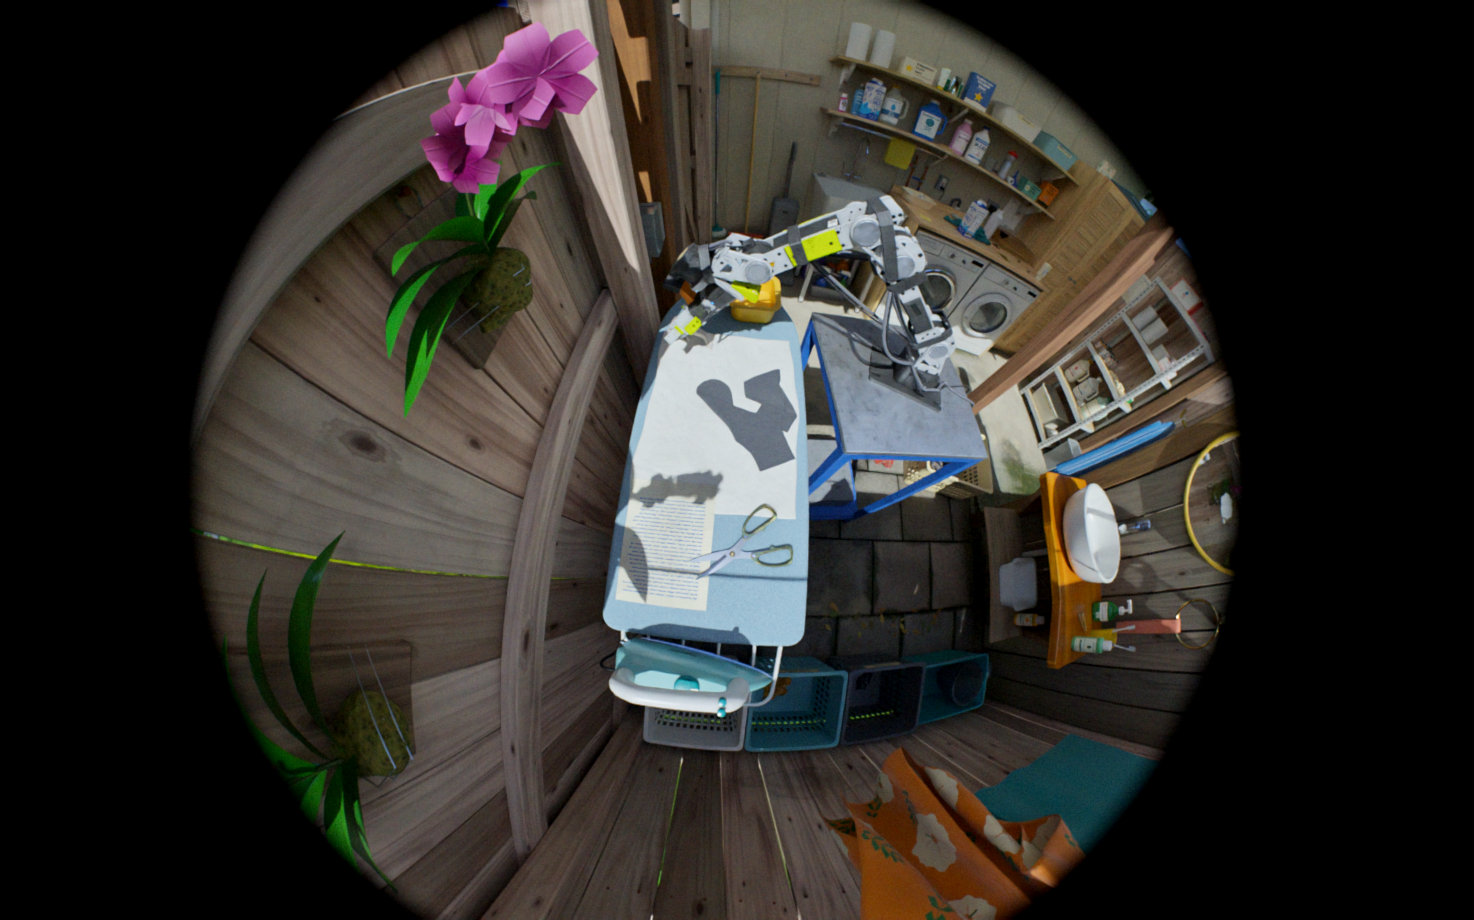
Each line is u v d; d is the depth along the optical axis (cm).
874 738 81.1
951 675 95.6
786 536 52.5
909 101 59.1
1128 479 43.7
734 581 50.1
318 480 10.9
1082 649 41.2
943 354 45.6
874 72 48.9
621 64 20.3
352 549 14.3
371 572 16.3
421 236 14.0
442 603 25.7
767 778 67.7
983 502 141.2
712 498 54.6
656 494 54.8
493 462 36.0
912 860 13.8
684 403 61.2
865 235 29.0
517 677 34.9
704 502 54.4
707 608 48.6
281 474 7.4
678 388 62.4
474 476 32.4
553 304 43.6
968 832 13.1
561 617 57.4
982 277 118.9
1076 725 39.0
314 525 10.5
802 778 66.4
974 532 137.7
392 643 16.6
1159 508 29.6
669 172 61.7
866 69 48.0
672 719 107.9
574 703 59.5
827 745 81.5
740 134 106.7
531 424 44.6
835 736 83.1
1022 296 115.7
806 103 80.0
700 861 33.0
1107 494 53.6
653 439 58.5
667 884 25.5
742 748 87.3
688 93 72.6
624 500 54.6
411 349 15.7
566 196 35.5
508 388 37.1
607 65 14.1
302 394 8.5
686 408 60.8
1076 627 47.9
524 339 38.3
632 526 52.9
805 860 31.9
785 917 16.9
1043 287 98.4
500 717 32.2
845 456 56.6
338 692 8.7
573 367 52.4
